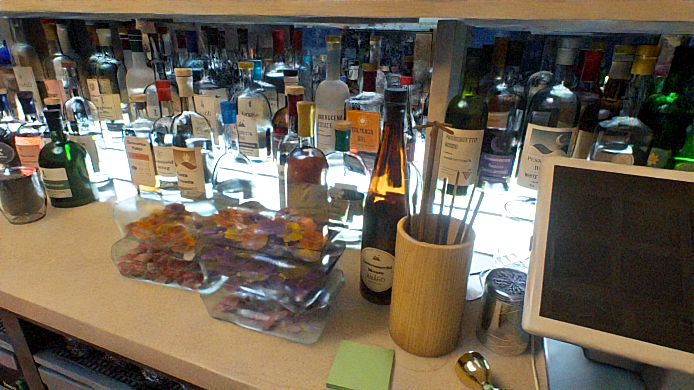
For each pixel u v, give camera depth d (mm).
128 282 653
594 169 485
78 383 713
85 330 571
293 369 495
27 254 724
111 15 875
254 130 887
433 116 770
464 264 472
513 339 511
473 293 651
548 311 425
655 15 523
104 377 697
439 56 726
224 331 554
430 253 458
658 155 667
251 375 485
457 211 759
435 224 543
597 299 420
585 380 474
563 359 504
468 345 541
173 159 884
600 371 488
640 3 524
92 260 711
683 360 380
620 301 414
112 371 705
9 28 1121
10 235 786
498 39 783
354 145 842
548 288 435
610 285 423
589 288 426
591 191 473
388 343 541
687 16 511
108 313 582
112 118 1043
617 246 439
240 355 514
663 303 404
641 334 397
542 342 551
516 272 539
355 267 713
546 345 527
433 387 475
